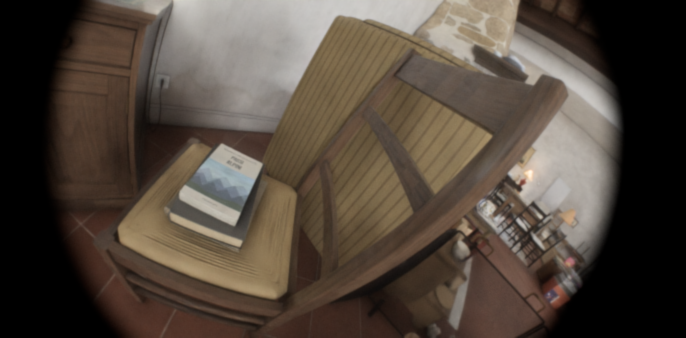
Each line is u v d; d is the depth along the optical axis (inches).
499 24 58.34
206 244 12.10
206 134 48.51
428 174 19.95
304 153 32.81
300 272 31.95
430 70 14.11
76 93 10.60
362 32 26.12
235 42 41.73
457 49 66.74
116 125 15.55
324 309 27.44
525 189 188.20
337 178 28.10
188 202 11.53
